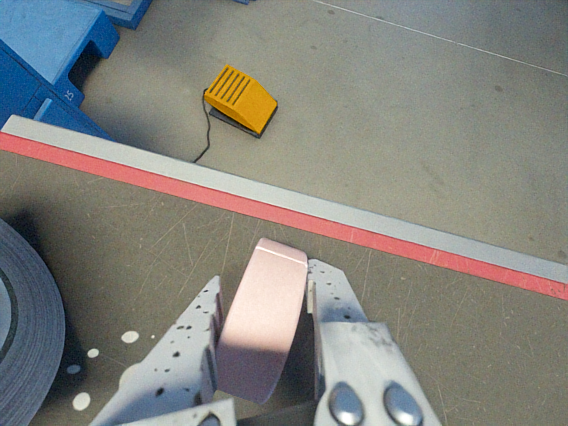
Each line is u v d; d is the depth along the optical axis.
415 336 0.147
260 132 1.128
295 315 0.080
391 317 0.149
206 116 1.134
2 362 0.092
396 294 0.153
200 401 0.052
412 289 0.155
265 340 0.076
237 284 0.145
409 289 0.155
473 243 0.198
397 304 0.151
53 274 0.136
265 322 0.077
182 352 0.062
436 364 0.144
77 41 1.016
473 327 0.152
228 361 0.076
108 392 0.124
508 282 0.166
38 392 0.098
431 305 0.153
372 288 0.152
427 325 0.150
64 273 0.137
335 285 0.089
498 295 0.160
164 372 0.056
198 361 0.059
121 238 0.145
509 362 0.149
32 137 0.184
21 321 0.106
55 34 1.013
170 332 0.069
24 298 0.113
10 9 1.023
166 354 0.061
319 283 0.091
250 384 0.078
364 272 0.155
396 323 0.148
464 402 0.140
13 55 0.338
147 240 0.146
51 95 0.403
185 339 0.066
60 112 0.414
